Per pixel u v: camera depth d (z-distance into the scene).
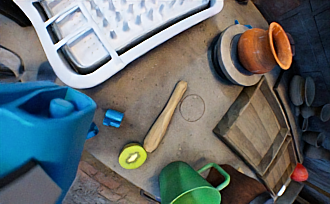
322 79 0.327
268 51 0.185
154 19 0.241
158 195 0.323
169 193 0.221
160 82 0.296
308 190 1.076
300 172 0.425
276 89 0.362
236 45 0.266
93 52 0.223
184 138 0.322
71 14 0.197
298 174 0.429
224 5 0.314
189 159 0.331
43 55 0.231
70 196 1.051
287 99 0.382
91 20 0.190
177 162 0.314
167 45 0.292
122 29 0.228
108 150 0.285
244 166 0.382
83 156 1.062
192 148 0.330
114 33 0.211
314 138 0.384
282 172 0.455
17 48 0.209
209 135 0.337
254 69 0.232
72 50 0.213
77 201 1.072
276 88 0.363
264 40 0.187
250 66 0.233
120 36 0.231
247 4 0.333
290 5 0.262
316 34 0.268
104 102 0.274
